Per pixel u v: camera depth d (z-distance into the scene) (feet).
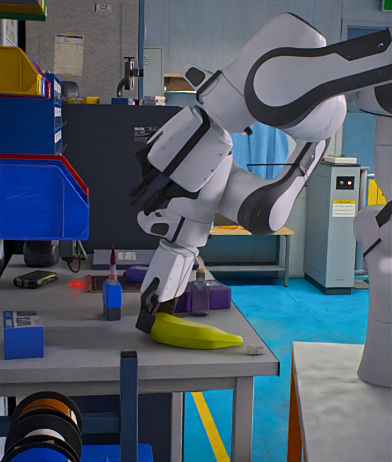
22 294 5.565
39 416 3.399
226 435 10.034
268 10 18.676
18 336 4.084
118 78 8.936
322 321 15.755
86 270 6.461
